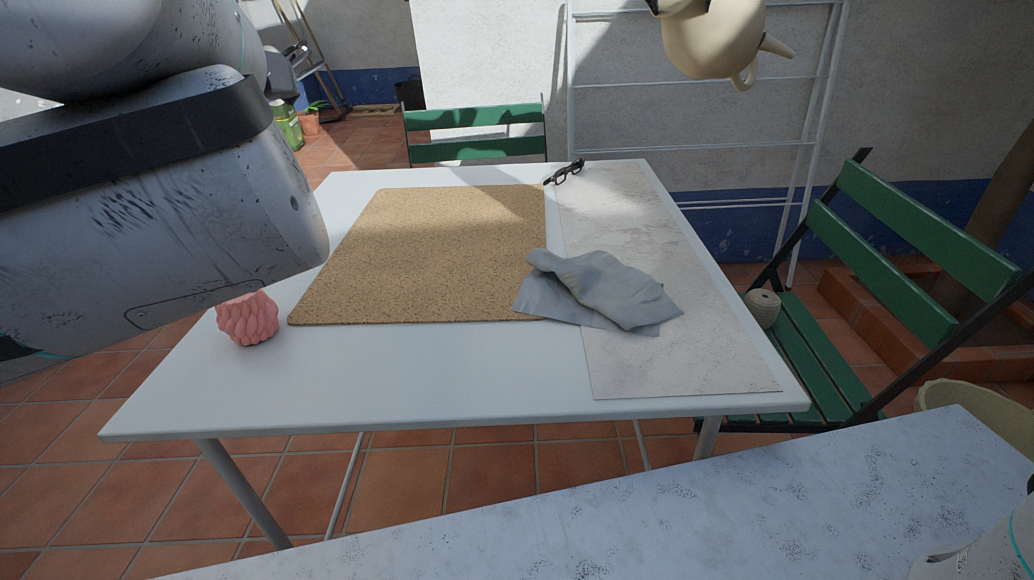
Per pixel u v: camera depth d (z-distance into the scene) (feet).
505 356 1.902
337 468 4.176
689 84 5.285
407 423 1.655
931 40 5.088
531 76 5.185
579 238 2.689
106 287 0.583
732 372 1.777
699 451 2.204
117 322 0.629
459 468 4.133
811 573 1.375
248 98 0.596
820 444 1.737
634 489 1.613
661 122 5.529
